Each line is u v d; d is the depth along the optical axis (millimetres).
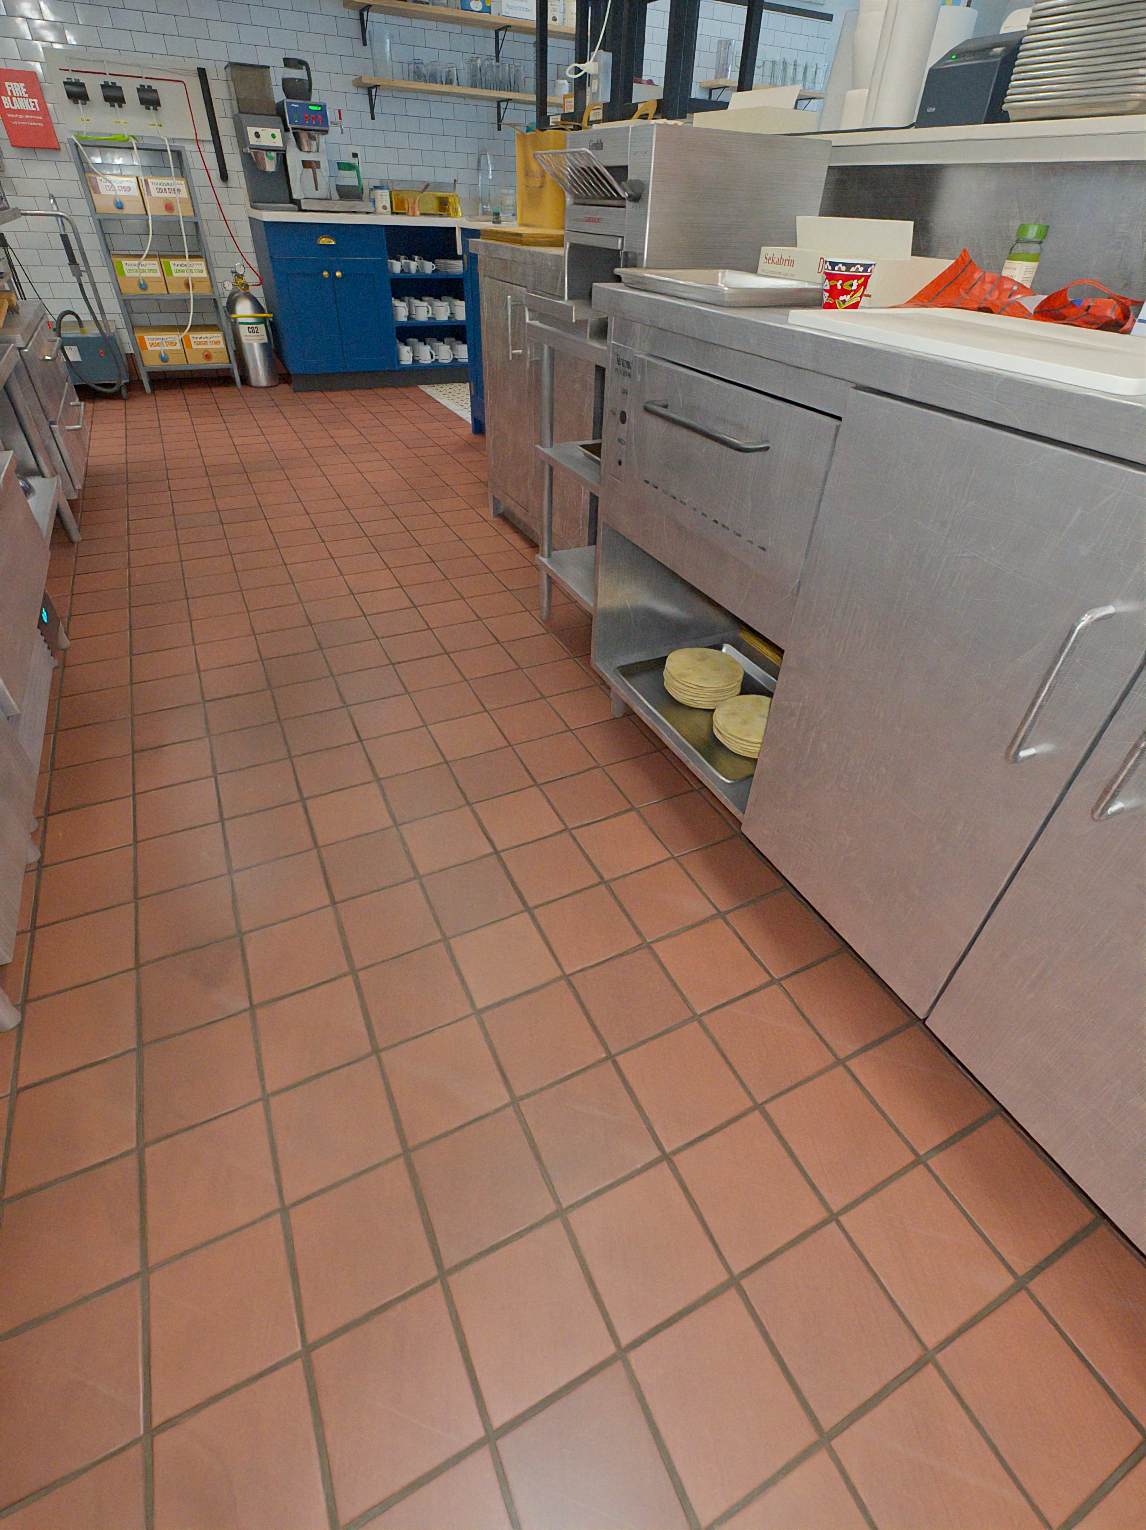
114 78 3774
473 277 3340
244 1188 913
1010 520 695
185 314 4477
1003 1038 864
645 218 1353
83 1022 1084
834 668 959
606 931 1258
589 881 1349
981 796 805
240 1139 960
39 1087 1004
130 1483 703
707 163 1339
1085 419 608
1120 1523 708
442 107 4459
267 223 3895
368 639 2044
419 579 2373
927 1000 962
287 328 4205
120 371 4003
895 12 1318
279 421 3899
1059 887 748
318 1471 715
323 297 4197
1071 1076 793
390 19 4130
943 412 733
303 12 3960
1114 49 1033
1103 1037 747
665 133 1279
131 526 2641
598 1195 925
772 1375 788
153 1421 739
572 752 1662
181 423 3790
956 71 1274
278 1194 910
